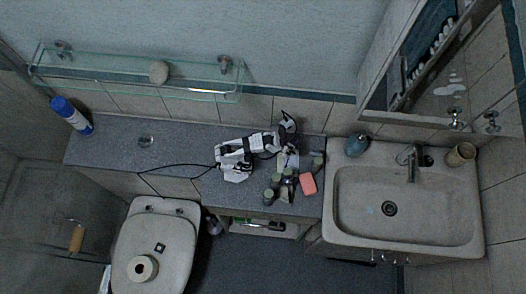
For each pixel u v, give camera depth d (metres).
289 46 0.889
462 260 1.338
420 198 1.395
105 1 0.808
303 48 0.891
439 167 1.297
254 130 1.353
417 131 1.234
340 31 0.817
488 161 1.240
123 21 0.867
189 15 0.823
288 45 0.886
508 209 1.111
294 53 0.914
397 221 1.364
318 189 1.271
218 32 0.869
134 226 1.605
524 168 1.060
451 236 1.308
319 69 0.967
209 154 1.317
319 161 1.187
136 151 1.319
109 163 1.302
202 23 0.844
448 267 1.434
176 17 0.834
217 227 1.920
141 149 1.322
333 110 1.163
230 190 1.267
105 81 0.912
